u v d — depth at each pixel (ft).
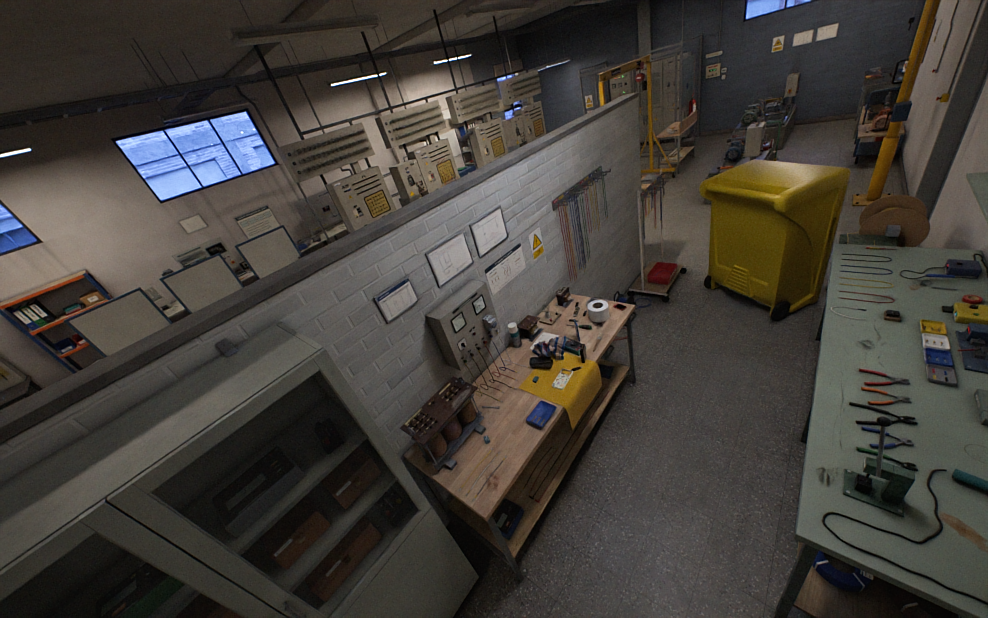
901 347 5.981
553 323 9.251
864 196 15.805
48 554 2.620
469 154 34.194
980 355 5.424
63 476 3.202
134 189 17.904
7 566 2.511
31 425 3.367
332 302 5.387
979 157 8.530
